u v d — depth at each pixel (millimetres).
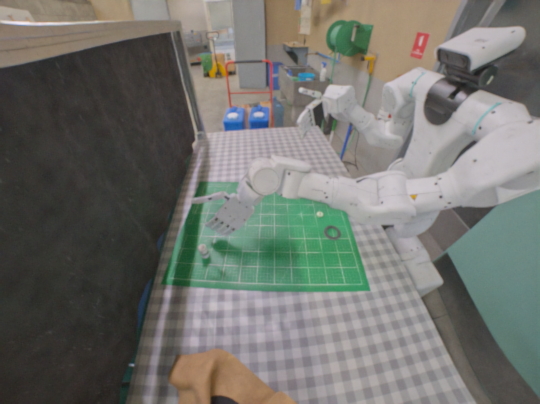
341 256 564
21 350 194
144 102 567
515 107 296
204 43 6550
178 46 807
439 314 1025
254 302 485
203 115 3360
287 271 540
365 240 601
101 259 366
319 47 2872
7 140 203
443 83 426
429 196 403
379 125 816
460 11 843
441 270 1117
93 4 3014
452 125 414
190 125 1035
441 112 432
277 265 554
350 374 360
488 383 731
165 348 409
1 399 180
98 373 301
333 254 570
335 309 462
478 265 858
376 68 1667
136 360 388
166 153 713
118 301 403
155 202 609
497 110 315
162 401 335
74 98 314
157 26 564
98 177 376
